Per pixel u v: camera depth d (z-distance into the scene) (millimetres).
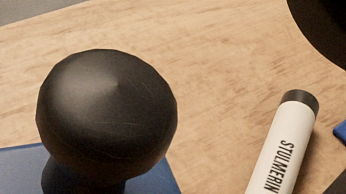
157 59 295
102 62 174
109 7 307
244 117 288
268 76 309
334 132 296
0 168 198
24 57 274
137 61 179
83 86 167
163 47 301
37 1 1582
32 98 262
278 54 321
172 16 316
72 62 173
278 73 312
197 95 288
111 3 310
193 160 265
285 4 348
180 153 266
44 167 199
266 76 309
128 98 167
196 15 322
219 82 297
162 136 168
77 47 286
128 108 166
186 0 327
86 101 164
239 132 282
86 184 182
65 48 283
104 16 303
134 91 170
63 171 183
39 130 170
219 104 289
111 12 306
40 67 273
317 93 312
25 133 250
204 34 315
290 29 336
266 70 311
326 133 297
